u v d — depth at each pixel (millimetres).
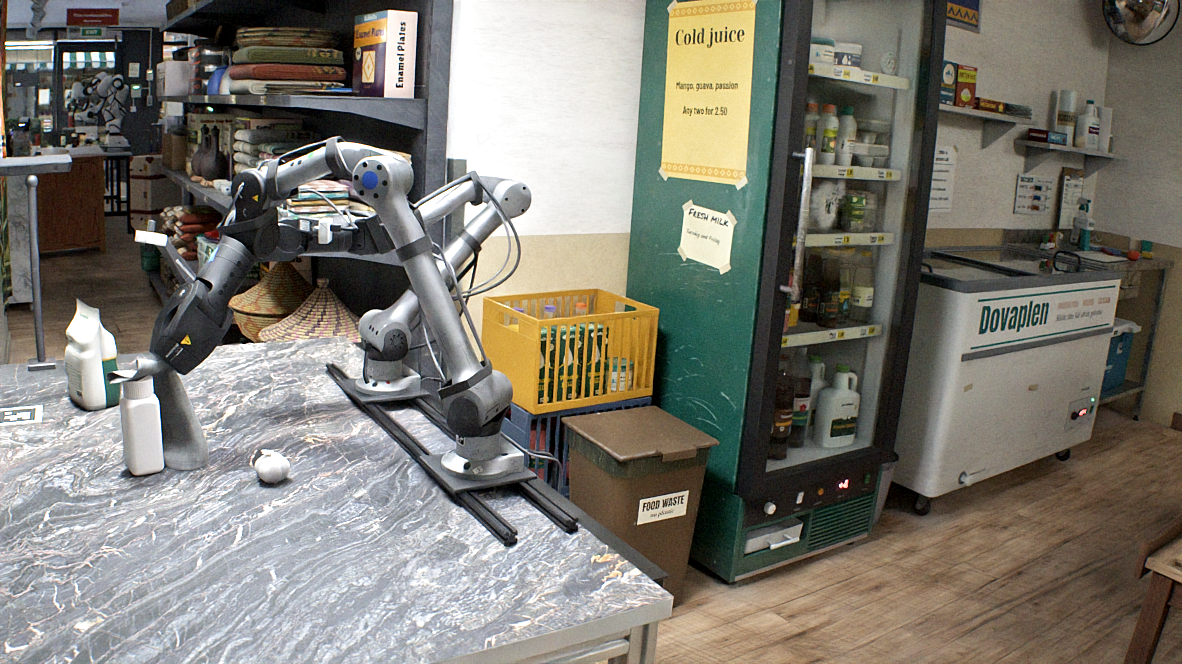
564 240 2707
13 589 917
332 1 3074
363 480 1320
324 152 1287
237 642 887
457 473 1290
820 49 2310
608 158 2721
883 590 2546
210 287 1327
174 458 1299
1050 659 2165
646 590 1063
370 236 1558
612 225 2787
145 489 1218
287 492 1257
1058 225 4200
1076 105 4152
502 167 2538
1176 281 4072
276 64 2767
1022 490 3313
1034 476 3460
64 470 1247
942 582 2593
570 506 1290
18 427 1388
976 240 3877
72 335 1502
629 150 2755
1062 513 3101
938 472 2920
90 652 830
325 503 1234
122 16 11322
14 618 862
